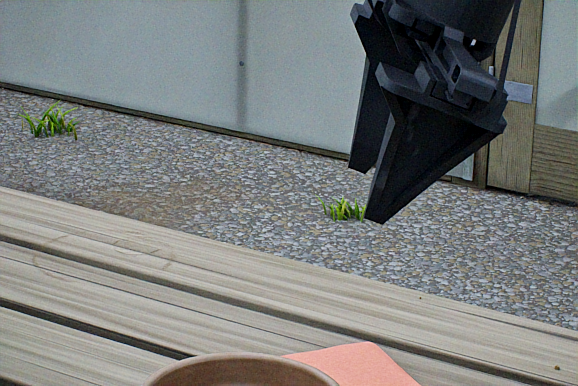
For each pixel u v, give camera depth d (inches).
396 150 28.91
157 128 161.28
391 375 41.53
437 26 29.55
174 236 51.65
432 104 27.75
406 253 131.08
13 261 49.44
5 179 146.22
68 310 46.08
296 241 133.15
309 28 150.72
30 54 170.32
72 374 42.24
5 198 54.67
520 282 125.79
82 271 48.80
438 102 27.75
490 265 128.97
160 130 160.68
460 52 28.15
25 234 51.58
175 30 159.14
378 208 29.85
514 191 145.99
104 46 164.58
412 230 135.97
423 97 27.69
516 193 145.49
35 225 52.34
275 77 154.44
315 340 44.49
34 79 171.09
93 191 143.63
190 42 158.60
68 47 167.20
